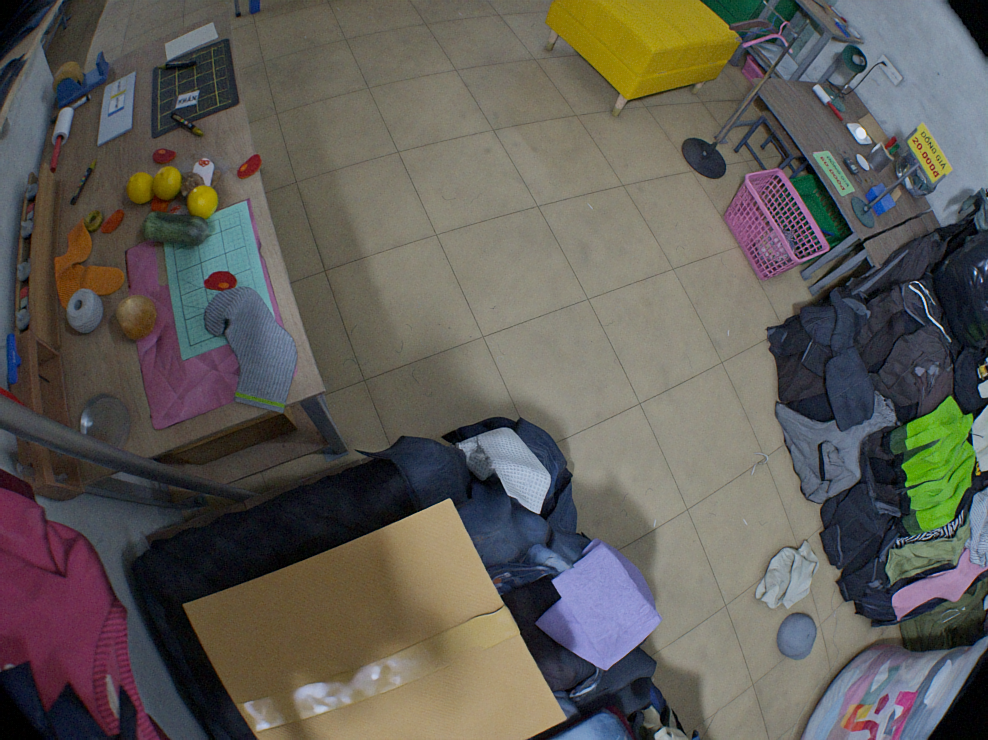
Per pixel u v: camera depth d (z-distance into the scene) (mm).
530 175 1948
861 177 1770
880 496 1489
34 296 673
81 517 759
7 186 660
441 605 583
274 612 544
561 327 1766
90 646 248
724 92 2400
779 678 1478
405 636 564
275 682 513
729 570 1593
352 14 2136
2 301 635
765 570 1612
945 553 1116
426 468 815
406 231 1783
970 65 1049
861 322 1506
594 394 1711
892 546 1413
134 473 606
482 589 597
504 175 1927
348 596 568
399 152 1887
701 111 2289
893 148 1670
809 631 1463
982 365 1295
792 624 1502
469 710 543
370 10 2162
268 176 1769
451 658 563
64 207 822
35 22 287
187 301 814
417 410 1600
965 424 1259
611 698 796
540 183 1943
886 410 1412
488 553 825
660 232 1971
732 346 1867
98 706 209
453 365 1663
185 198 876
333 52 2024
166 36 1016
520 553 863
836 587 1630
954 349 1297
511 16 2291
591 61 2006
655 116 2200
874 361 1483
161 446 736
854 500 1529
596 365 1744
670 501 1639
